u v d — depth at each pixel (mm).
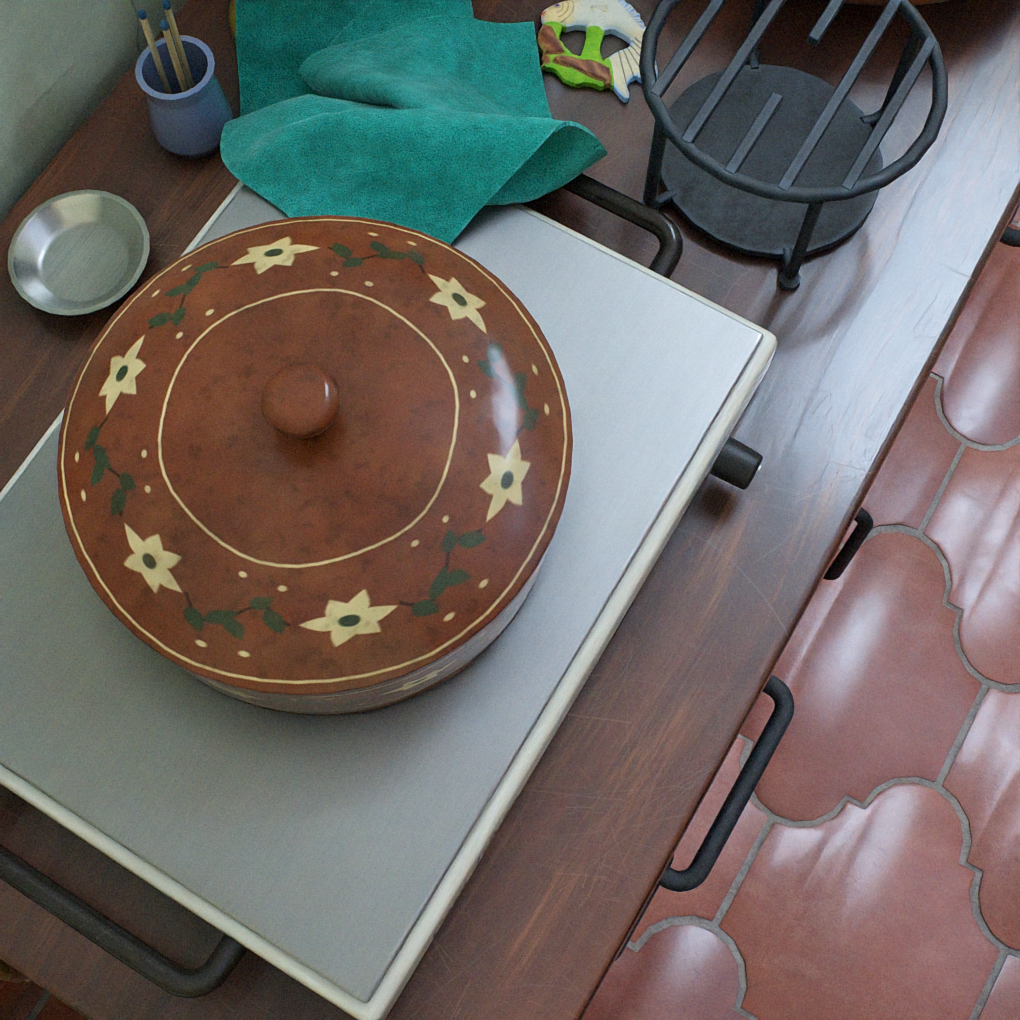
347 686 558
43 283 746
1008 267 1768
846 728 1557
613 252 713
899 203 771
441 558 563
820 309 747
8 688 626
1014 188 775
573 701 654
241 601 557
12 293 750
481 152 690
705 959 1469
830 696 1570
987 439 1683
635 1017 1448
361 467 571
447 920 635
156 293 613
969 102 796
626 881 641
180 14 818
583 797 655
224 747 617
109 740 618
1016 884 1495
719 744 664
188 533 565
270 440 574
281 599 556
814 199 675
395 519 566
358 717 622
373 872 598
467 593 564
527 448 584
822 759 1545
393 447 575
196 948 630
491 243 708
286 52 788
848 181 676
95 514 575
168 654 562
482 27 795
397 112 696
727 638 683
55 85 778
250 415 578
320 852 601
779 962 1467
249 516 565
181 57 735
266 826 605
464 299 607
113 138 786
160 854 600
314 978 587
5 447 718
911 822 1520
